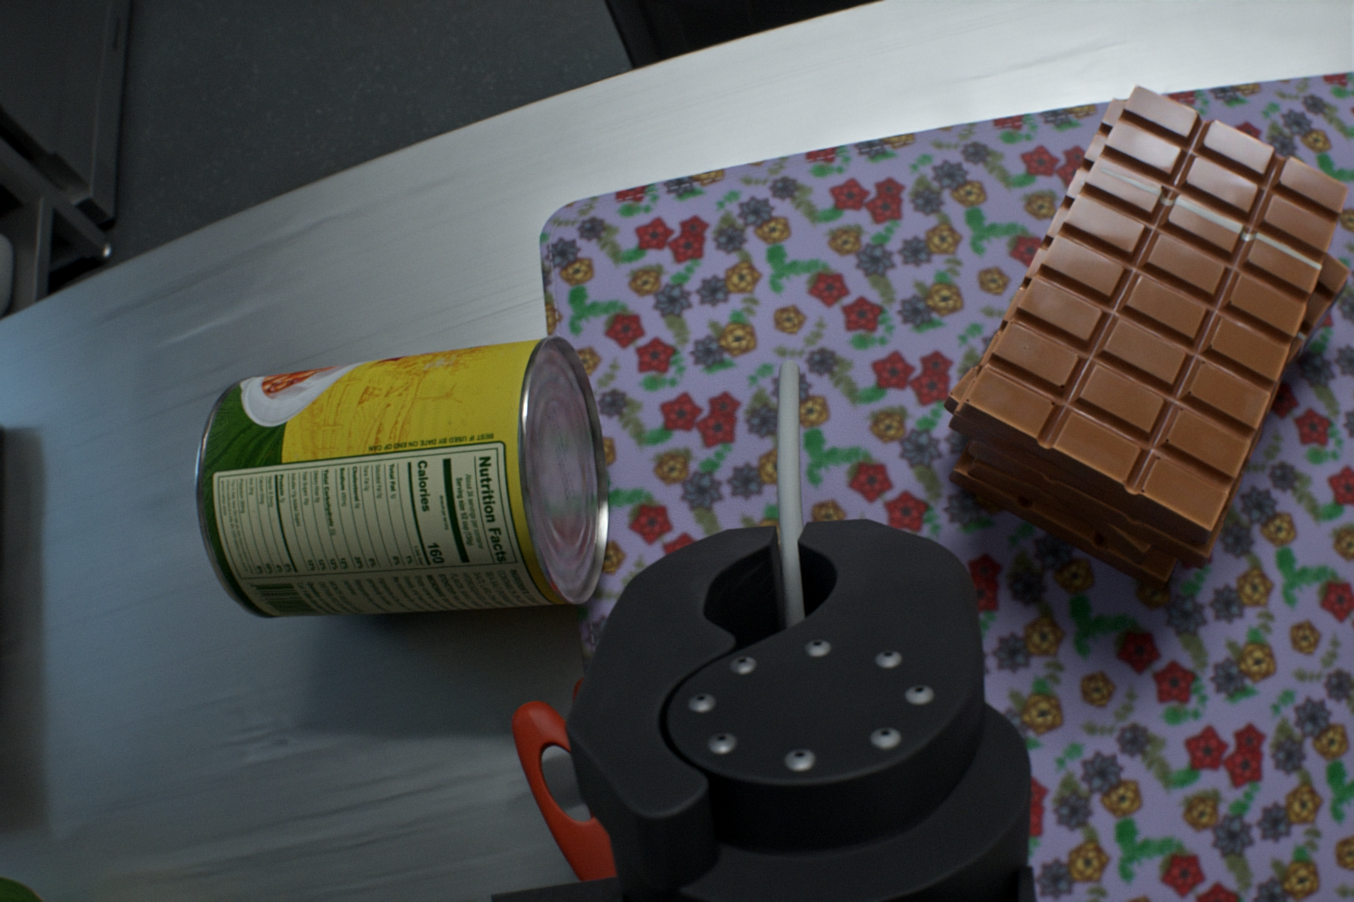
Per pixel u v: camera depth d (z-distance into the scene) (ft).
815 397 1.180
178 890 1.114
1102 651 1.040
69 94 5.052
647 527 1.161
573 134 1.367
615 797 0.494
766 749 0.507
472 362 1.003
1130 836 0.974
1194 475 0.893
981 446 1.003
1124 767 0.998
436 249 1.341
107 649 1.232
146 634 1.229
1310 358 1.101
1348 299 1.116
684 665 0.594
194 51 5.757
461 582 0.989
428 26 5.454
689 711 0.548
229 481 0.995
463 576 0.983
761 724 0.528
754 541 0.796
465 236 1.340
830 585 0.723
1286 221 0.948
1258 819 0.955
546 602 1.023
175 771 1.164
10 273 4.508
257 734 1.164
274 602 1.041
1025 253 1.198
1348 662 0.988
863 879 0.471
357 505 0.968
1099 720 1.018
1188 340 0.931
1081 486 0.957
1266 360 0.908
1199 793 0.975
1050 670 1.043
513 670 1.144
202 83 5.641
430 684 1.153
